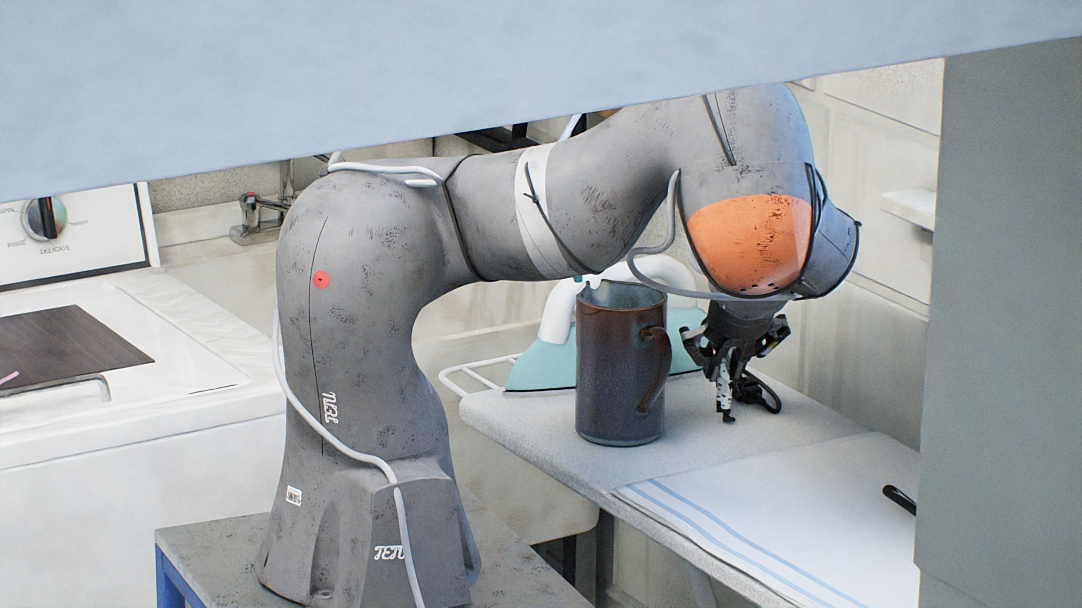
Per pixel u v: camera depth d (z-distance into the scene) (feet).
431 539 10.118
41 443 11.222
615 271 11.986
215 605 10.273
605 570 13.890
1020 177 2.419
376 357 9.962
